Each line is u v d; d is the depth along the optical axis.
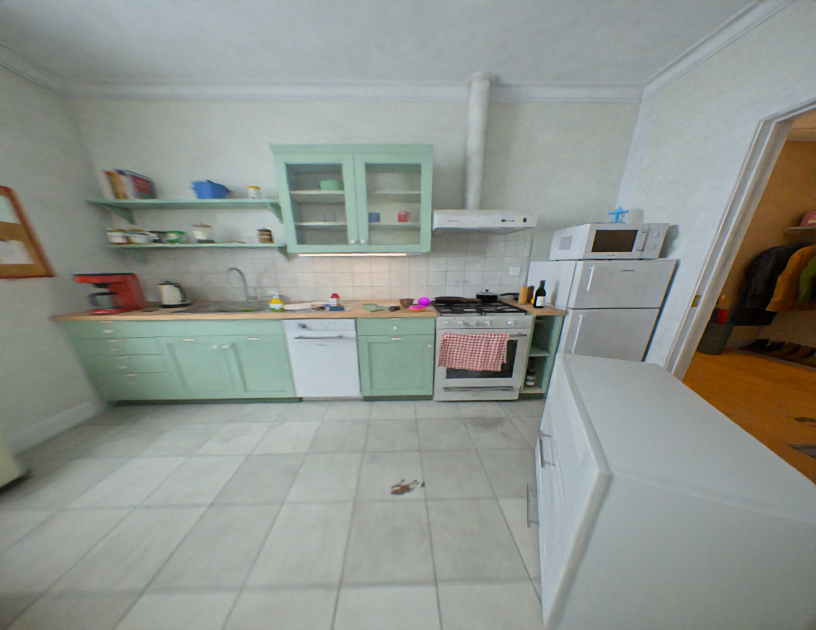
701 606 0.512
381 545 0.924
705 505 0.449
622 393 0.801
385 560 0.878
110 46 1.325
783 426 1.576
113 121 1.699
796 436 1.485
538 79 1.584
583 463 0.588
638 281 1.527
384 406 1.830
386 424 1.624
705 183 1.381
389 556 0.889
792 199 2.465
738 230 1.324
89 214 1.751
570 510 0.630
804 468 1.255
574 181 1.886
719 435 0.603
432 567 0.856
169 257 1.999
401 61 1.436
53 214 1.567
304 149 1.514
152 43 1.309
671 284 1.562
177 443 1.464
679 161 1.505
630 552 0.535
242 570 0.852
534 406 1.816
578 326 1.579
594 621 0.634
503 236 2.001
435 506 1.072
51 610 0.756
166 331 1.619
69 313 1.634
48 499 1.117
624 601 0.580
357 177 1.579
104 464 1.312
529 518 0.982
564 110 1.734
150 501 1.104
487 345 1.601
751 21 1.174
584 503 0.544
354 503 1.088
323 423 1.639
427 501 1.095
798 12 1.053
